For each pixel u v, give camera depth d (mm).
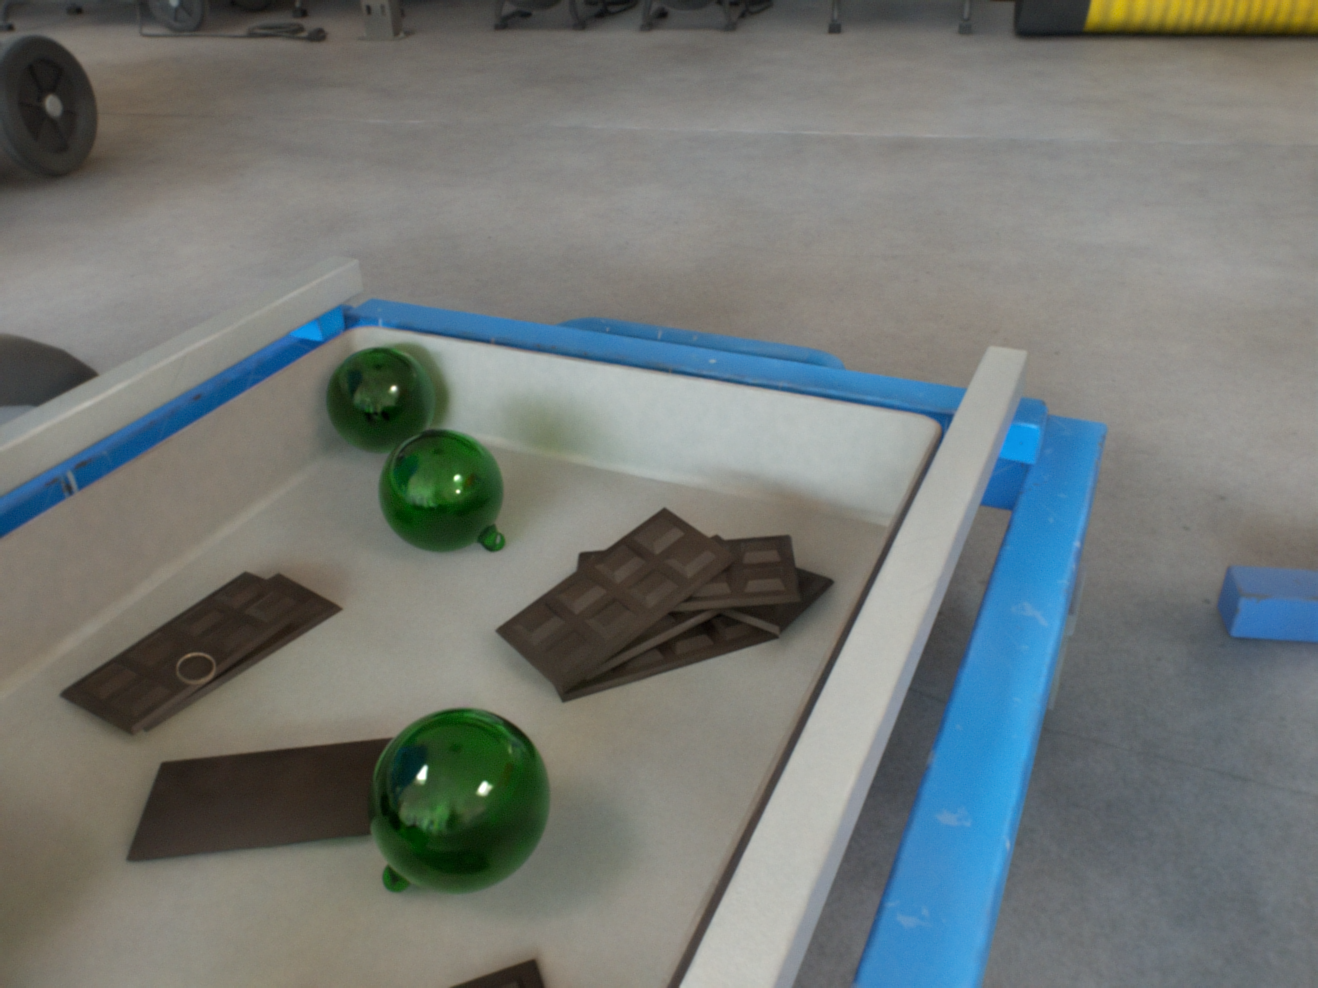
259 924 494
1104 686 802
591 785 558
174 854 520
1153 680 805
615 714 601
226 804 545
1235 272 1469
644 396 793
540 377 823
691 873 510
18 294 1558
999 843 440
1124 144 2013
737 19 3320
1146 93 2341
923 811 455
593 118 2324
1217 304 1381
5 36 3531
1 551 626
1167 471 1050
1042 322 1353
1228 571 851
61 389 835
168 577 725
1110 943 623
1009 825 449
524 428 848
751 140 2128
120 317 1472
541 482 811
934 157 1985
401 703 614
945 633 859
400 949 481
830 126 2198
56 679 642
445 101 2510
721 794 550
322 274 858
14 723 611
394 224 1767
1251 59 2591
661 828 533
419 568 724
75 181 2048
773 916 350
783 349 894
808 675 622
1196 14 2767
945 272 1506
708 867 512
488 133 2246
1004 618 560
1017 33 2917
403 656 648
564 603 644
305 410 830
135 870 522
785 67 2699
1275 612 825
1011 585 583
